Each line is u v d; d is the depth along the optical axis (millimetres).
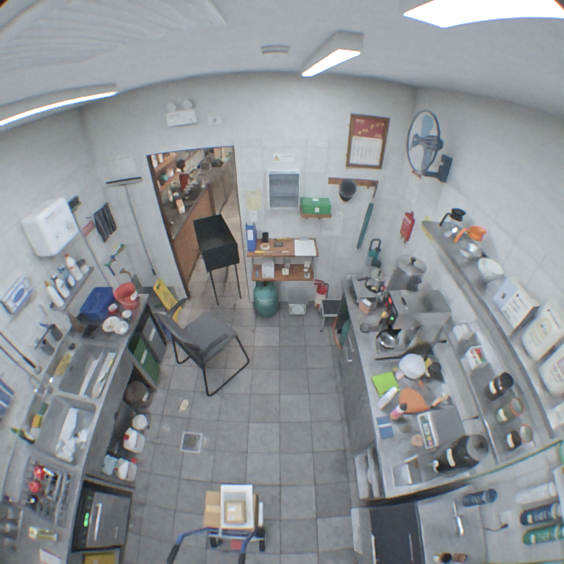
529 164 802
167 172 3700
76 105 1429
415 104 1759
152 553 1264
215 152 5771
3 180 1052
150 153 2086
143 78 1091
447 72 691
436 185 1683
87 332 1978
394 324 1523
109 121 1813
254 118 1930
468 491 993
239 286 3386
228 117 1915
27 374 1315
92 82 736
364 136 2014
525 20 111
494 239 1141
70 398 1482
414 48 483
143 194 2376
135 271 3094
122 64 593
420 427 1372
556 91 295
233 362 2781
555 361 598
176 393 2467
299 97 1805
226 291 3640
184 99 1774
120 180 2196
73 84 625
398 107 1807
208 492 1345
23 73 262
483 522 830
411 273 1595
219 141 2062
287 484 1832
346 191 2280
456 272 1524
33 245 1385
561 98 318
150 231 2691
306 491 1782
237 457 2010
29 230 1296
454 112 1289
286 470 1927
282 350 2904
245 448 2078
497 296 946
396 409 1392
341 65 1113
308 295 3408
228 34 487
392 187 2354
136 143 2001
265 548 1409
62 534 742
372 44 541
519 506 640
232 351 2890
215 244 3363
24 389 1256
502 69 372
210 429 2200
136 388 2230
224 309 3380
